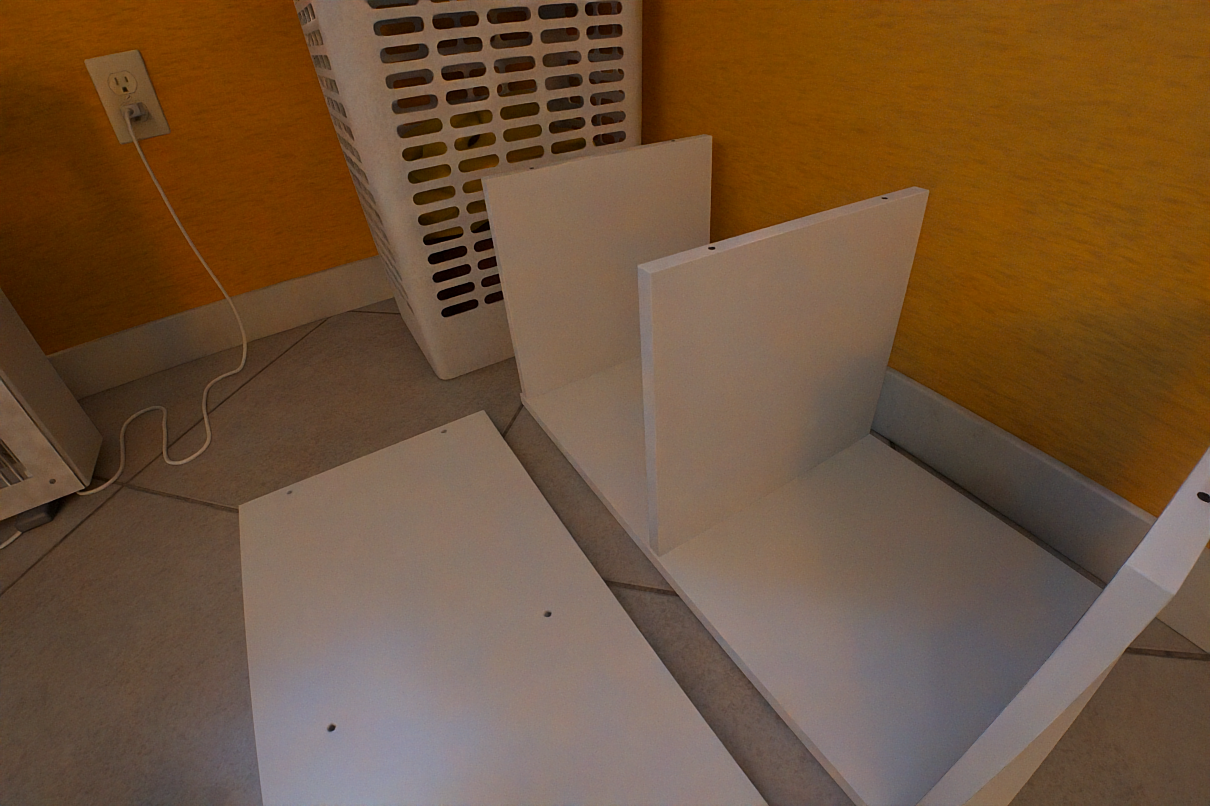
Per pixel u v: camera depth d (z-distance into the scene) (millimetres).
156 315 804
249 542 520
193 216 772
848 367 505
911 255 473
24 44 570
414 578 481
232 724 389
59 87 610
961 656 392
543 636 432
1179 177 321
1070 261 402
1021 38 371
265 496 572
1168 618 405
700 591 455
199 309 827
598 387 700
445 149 650
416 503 556
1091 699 370
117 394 786
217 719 392
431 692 397
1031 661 383
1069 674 175
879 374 546
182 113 703
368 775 349
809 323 437
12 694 401
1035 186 404
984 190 440
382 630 440
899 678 383
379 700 392
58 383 598
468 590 469
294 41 737
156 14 632
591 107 667
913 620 420
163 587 494
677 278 339
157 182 663
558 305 644
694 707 381
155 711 395
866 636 412
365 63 514
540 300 627
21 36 565
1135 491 413
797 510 520
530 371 668
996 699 363
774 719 384
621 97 754
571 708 384
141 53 644
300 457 645
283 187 823
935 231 493
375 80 526
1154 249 349
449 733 372
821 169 578
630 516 525
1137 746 340
